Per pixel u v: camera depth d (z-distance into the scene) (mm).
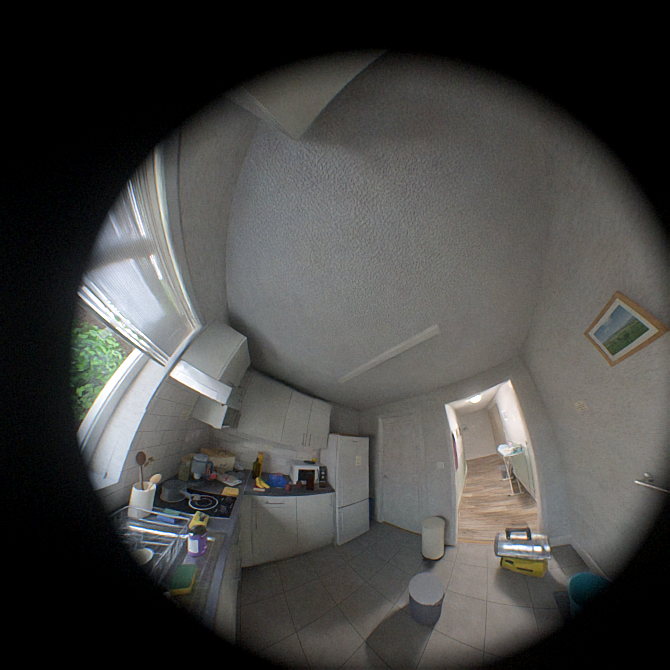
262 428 822
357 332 779
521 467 893
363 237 320
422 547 379
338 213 219
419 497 1012
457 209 179
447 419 1341
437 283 491
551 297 241
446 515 647
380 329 764
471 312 609
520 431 1092
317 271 421
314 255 352
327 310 619
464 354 976
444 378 1369
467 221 208
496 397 2376
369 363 1033
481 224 197
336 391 1650
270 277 370
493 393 2280
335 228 271
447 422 1311
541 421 507
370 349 925
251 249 210
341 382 1336
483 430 3835
